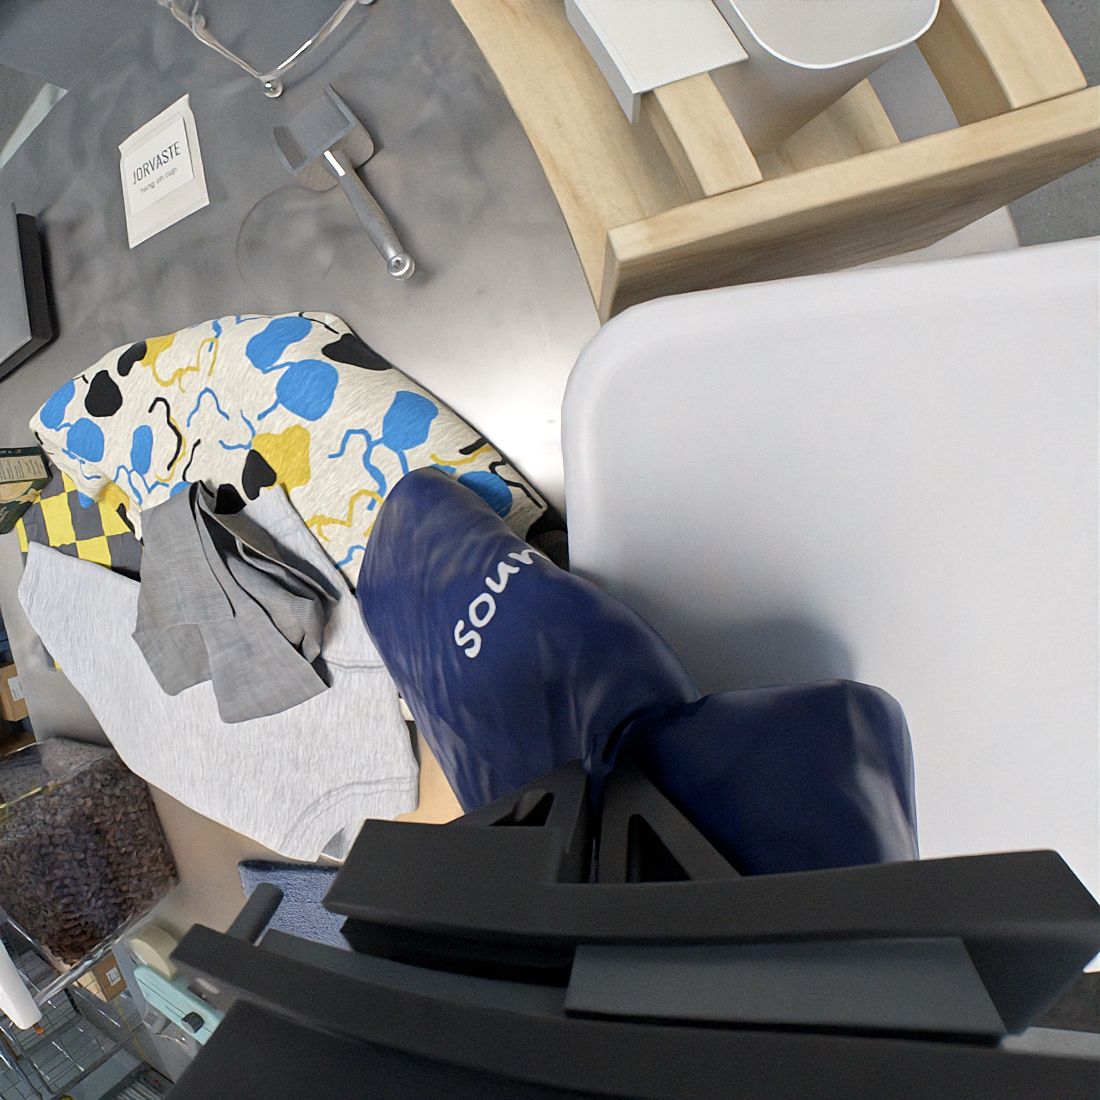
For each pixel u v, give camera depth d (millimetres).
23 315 376
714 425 86
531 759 104
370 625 198
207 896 370
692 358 88
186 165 296
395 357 232
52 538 440
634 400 98
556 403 187
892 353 53
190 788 312
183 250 309
